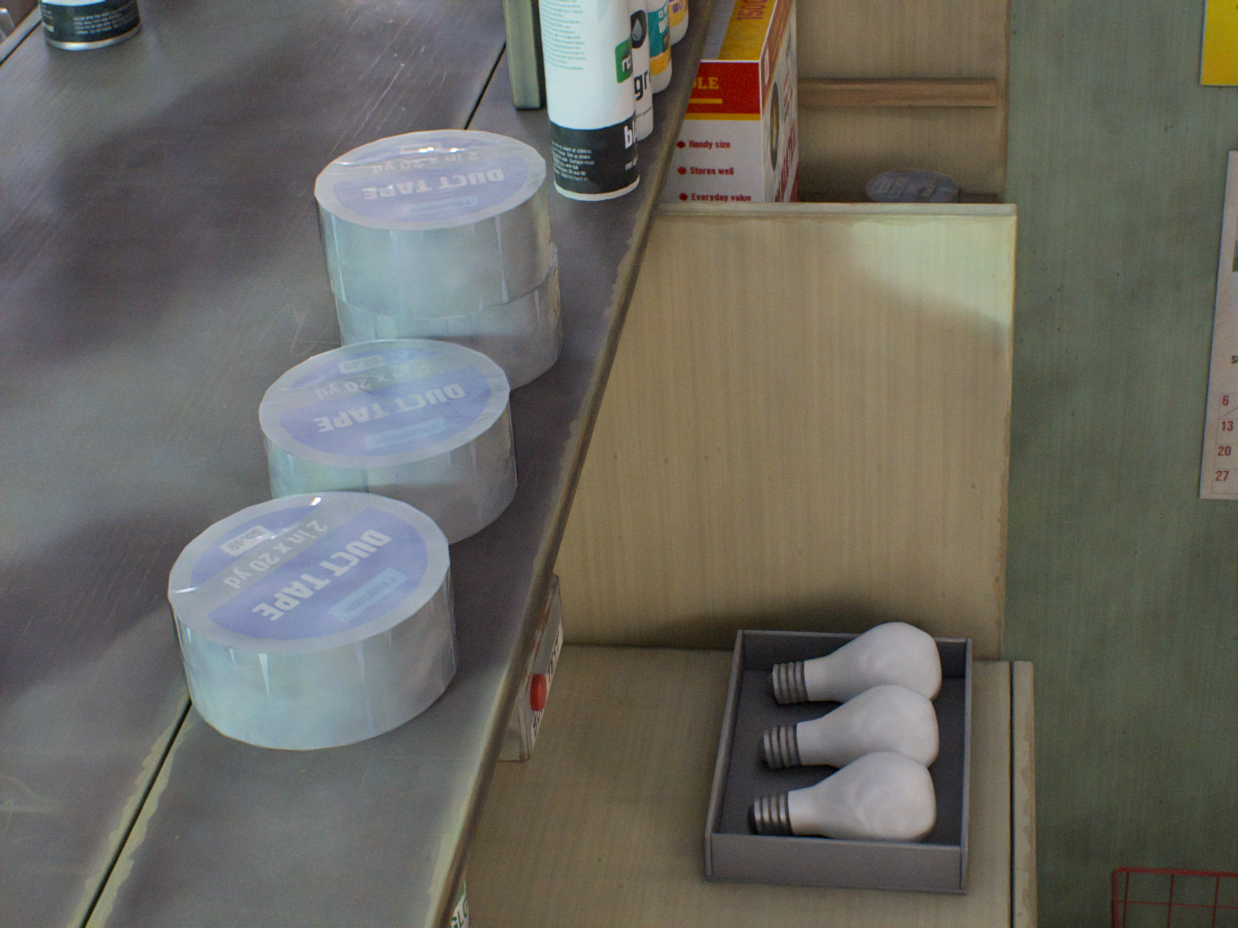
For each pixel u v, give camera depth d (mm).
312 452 1021
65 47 1583
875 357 1392
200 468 1107
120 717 945
